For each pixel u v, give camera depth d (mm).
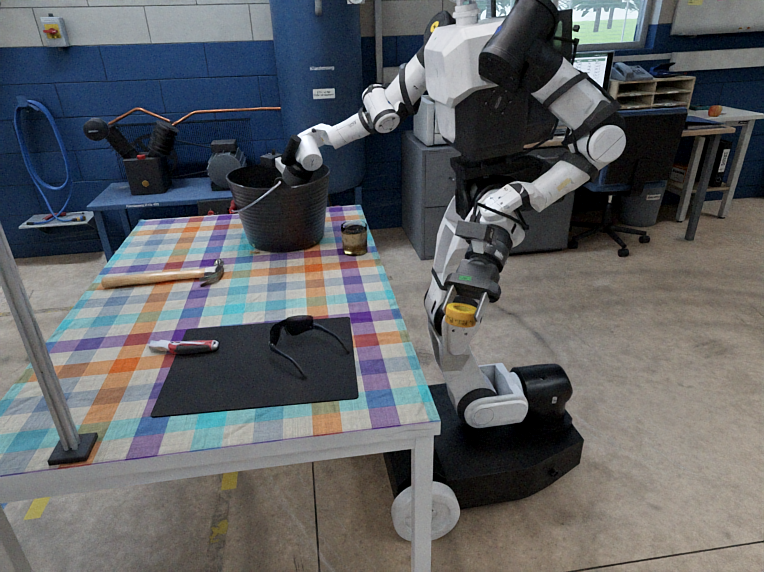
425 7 3348
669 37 3669
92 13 3097
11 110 3250
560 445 1689
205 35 3230
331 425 960
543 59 1044
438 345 1683
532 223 3316
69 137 3362
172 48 3233
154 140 3105
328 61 2888
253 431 953
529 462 1629
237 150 3260
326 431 947
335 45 2869
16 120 3206
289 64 2926
